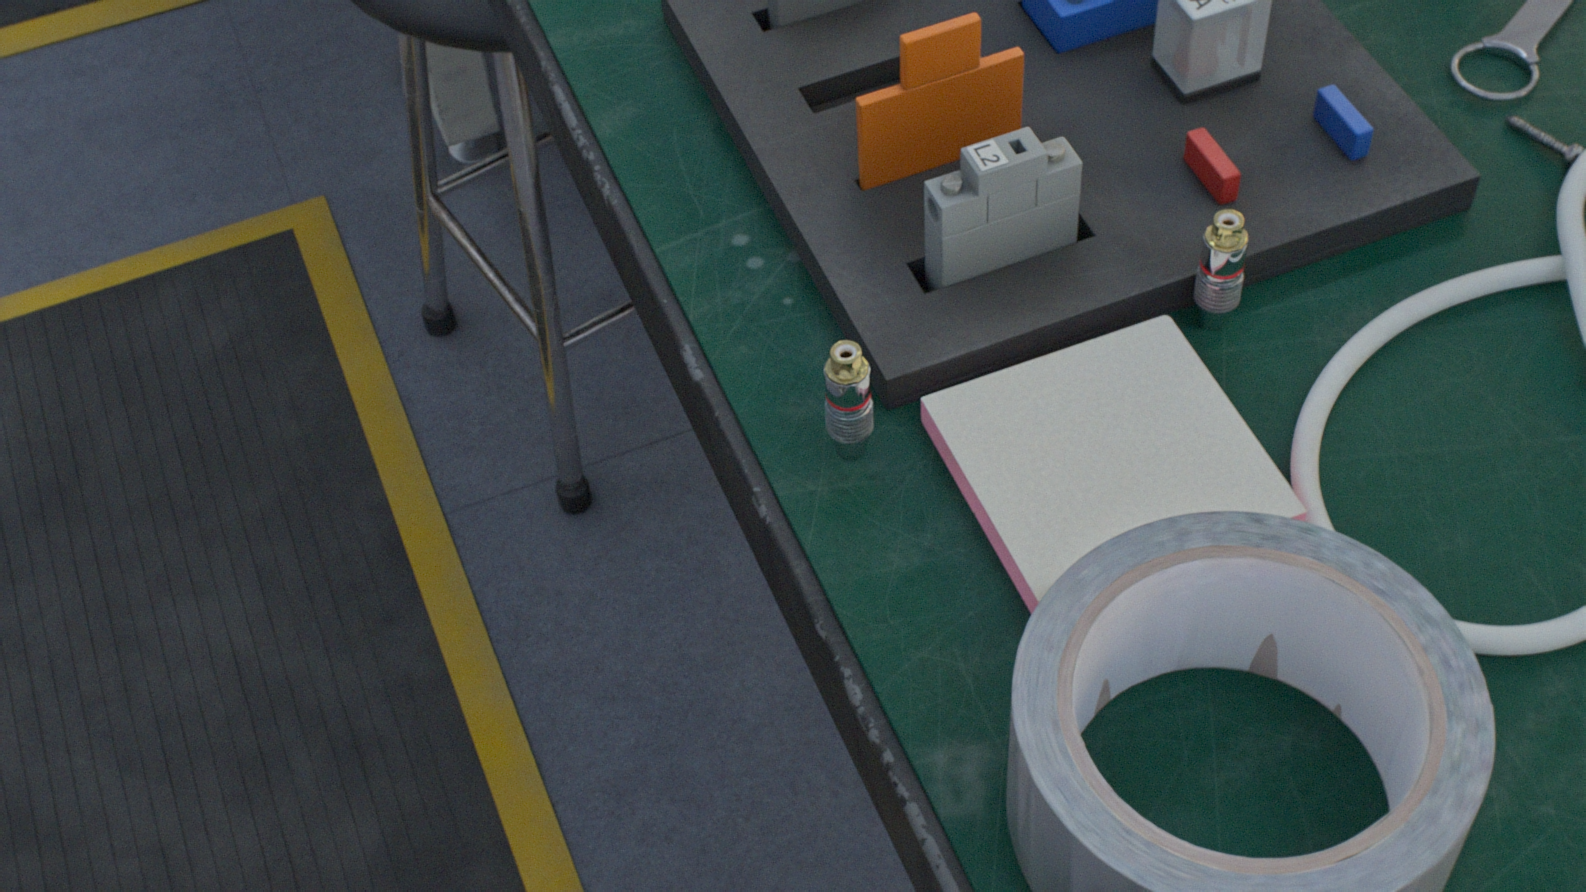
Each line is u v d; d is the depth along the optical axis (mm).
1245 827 472
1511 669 494
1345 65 617
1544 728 483
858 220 590
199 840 1361
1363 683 471
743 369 575
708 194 621
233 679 1442
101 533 1538
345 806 1370
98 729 1425
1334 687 483
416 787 1375
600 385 1607
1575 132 611
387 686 1430
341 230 1742
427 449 1578
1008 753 490
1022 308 563
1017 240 568
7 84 1902
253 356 1642
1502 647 492
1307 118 603
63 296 1706
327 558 1507
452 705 1416
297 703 1427
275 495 1548
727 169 628
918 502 540
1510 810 470
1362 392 553
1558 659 495
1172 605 476
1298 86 612
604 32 674
